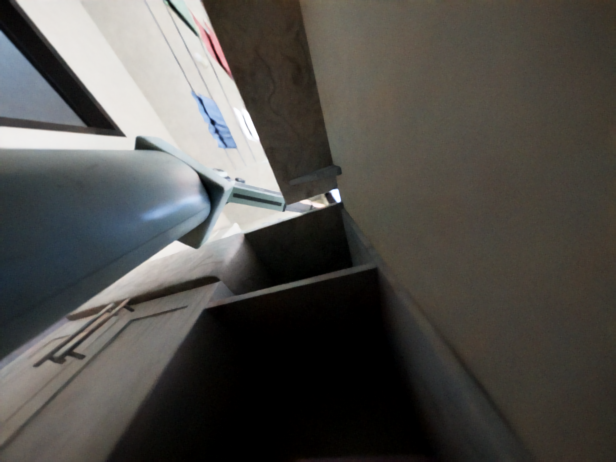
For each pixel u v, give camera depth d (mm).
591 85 53
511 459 114
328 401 531
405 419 449
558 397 89
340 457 430
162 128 1974
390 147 181
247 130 1280
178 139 2092
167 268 618
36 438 254
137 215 287
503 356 116
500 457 122
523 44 64
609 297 62
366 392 520
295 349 526
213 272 476
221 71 1748
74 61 1305
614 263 58
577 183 61
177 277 519
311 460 441
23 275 169
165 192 351
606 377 69
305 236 685
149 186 322
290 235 681
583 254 65
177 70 1737
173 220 369
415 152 144
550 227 72
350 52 208
